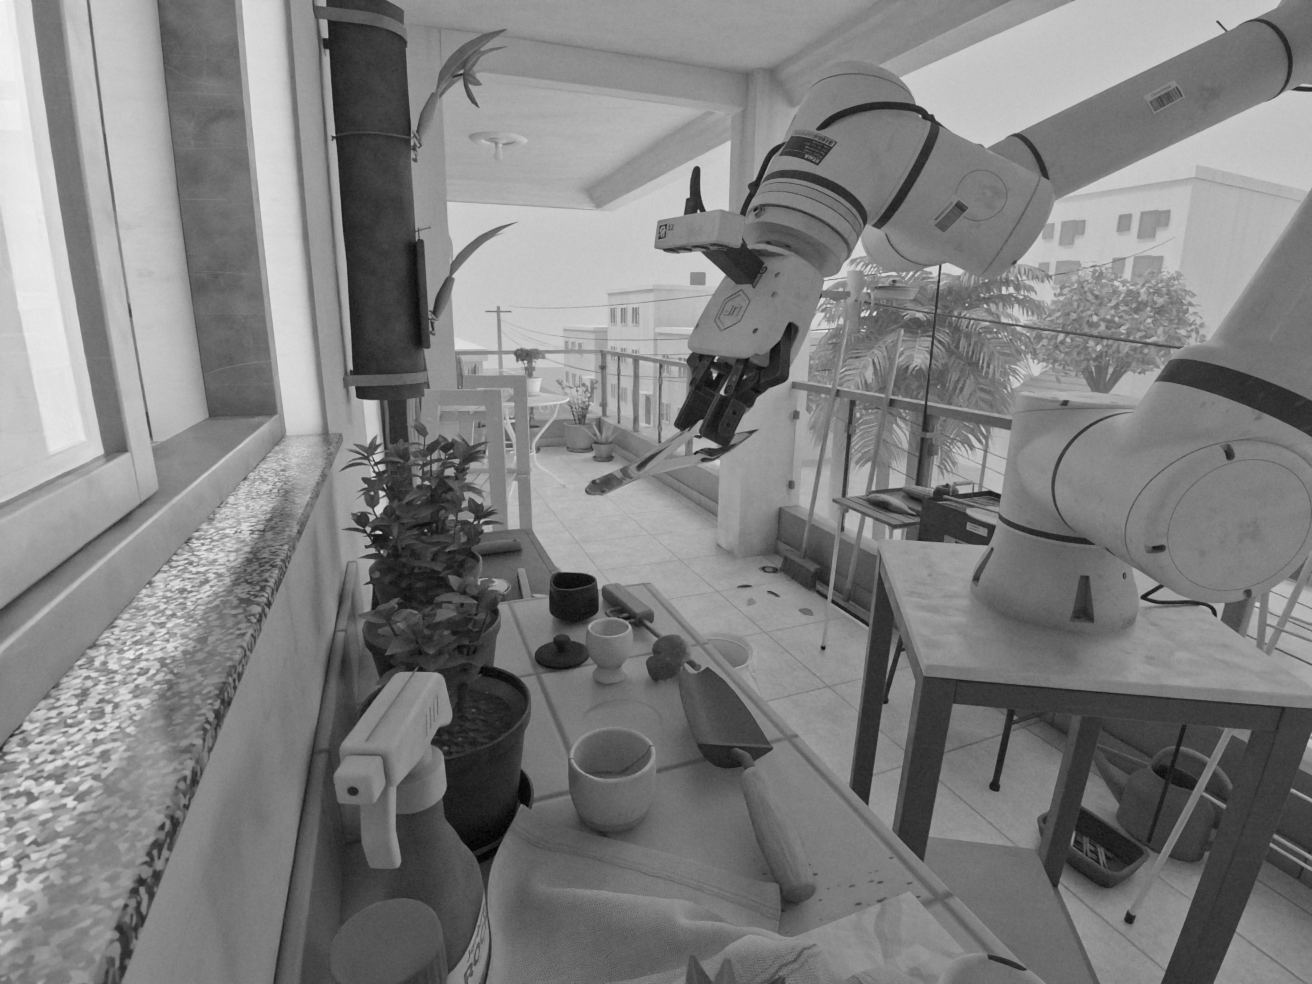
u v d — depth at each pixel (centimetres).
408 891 31.1
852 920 42.0
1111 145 62.2
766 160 56.5
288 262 69.1
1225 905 68.4
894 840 48.9
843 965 38.8
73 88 29.2
